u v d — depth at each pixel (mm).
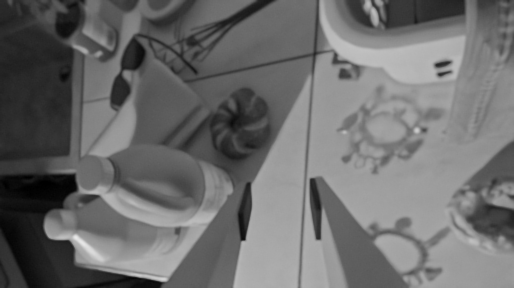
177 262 647
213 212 507
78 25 646
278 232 543
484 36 249
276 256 545
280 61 548
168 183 426
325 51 512
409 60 293
